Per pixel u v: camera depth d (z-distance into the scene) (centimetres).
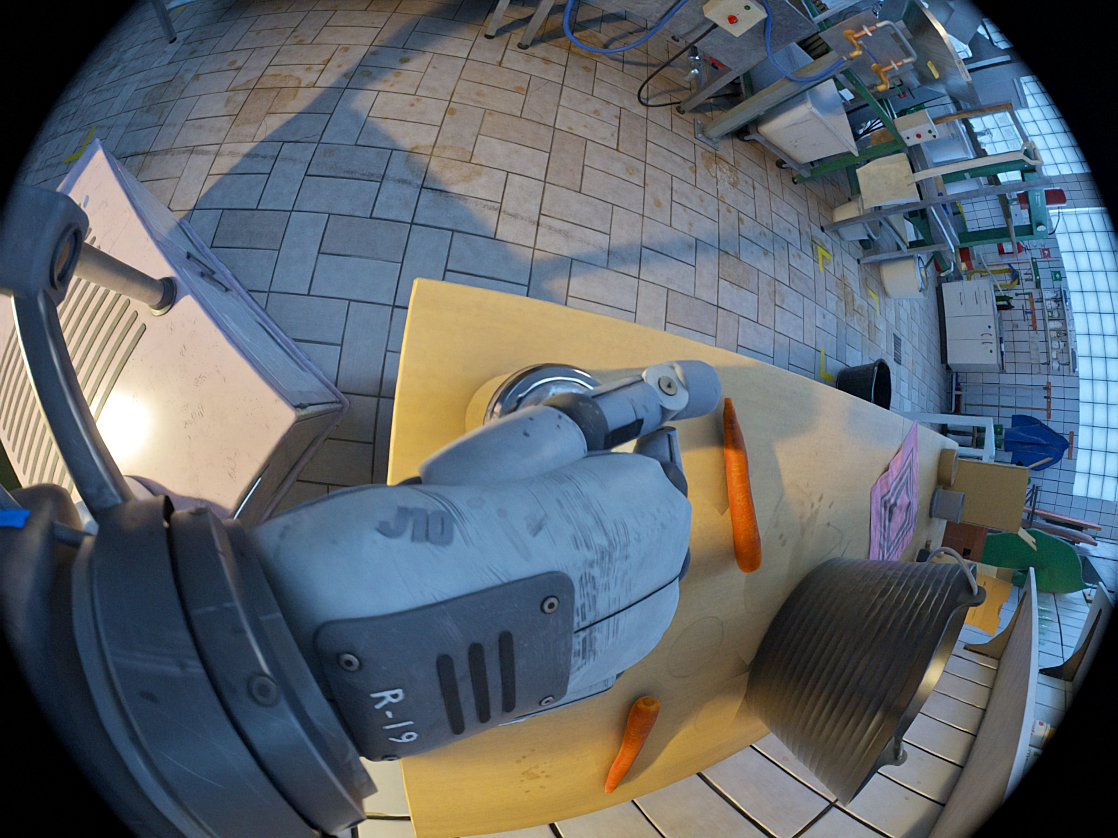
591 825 31.5
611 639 6.8
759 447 35.5
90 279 15.6
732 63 93.0
